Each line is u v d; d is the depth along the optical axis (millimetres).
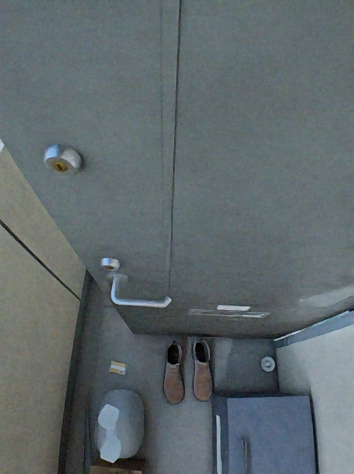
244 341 1507
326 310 890
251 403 1009
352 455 754
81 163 313
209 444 1262
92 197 372
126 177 332
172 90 227
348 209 371
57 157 286
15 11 170
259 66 206
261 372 1434
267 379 1418
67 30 185
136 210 396
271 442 945
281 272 592
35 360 939
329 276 605
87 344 1457
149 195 363
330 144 271
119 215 410
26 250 877
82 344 1455
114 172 325
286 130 260
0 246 730
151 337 1494
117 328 1506
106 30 185
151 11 174
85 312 1537
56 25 181
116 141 282
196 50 198
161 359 1443
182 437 1272
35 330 944
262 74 212
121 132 271
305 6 164
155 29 185
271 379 1418
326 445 909
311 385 1076
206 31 185
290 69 206
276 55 197
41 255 987
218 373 1423
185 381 1398
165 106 241
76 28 184
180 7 171
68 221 432
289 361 1306
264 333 1332
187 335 1473
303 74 209
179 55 201
